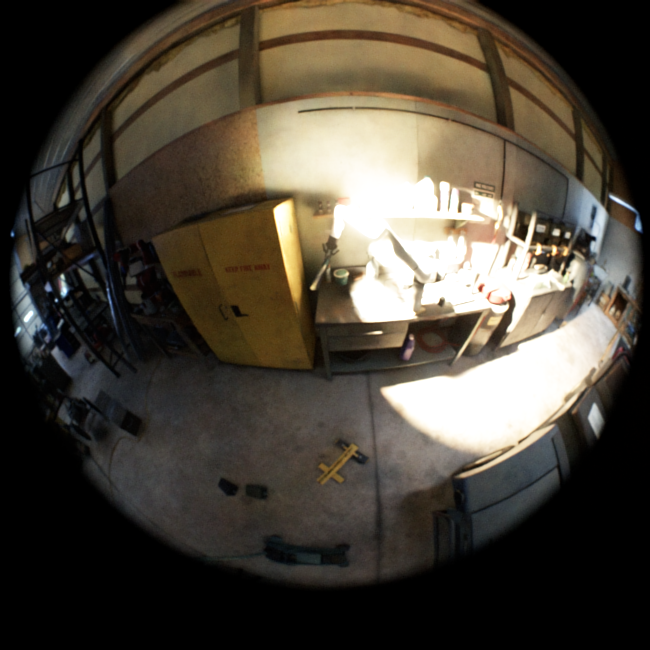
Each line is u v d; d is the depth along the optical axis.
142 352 1.832
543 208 1.086
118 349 1.762
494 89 0.610
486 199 1.199
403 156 1.118
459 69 0.618
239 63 0.659
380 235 0.891
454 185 1.187
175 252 1.033
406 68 0.755
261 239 0.987
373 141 1.076
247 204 1.227
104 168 0.893
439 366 1.612
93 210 1.273
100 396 0.751
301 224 1.449
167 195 1.254
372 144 1.089
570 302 1.108
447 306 1.183
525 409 0.800
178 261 1.073
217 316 1.348
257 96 0.905
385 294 1.391
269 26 0.472
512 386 1.093
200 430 1.099
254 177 1.237
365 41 0.620
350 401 1.453
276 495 0.685
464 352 1.623
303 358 1.592
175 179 1.181
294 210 1.355
